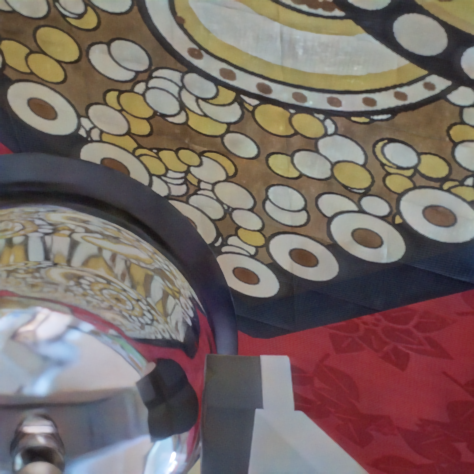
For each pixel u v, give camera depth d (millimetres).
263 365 218
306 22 241
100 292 217
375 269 302
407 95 248
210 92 270
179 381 223
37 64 284
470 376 335
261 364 219
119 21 261
